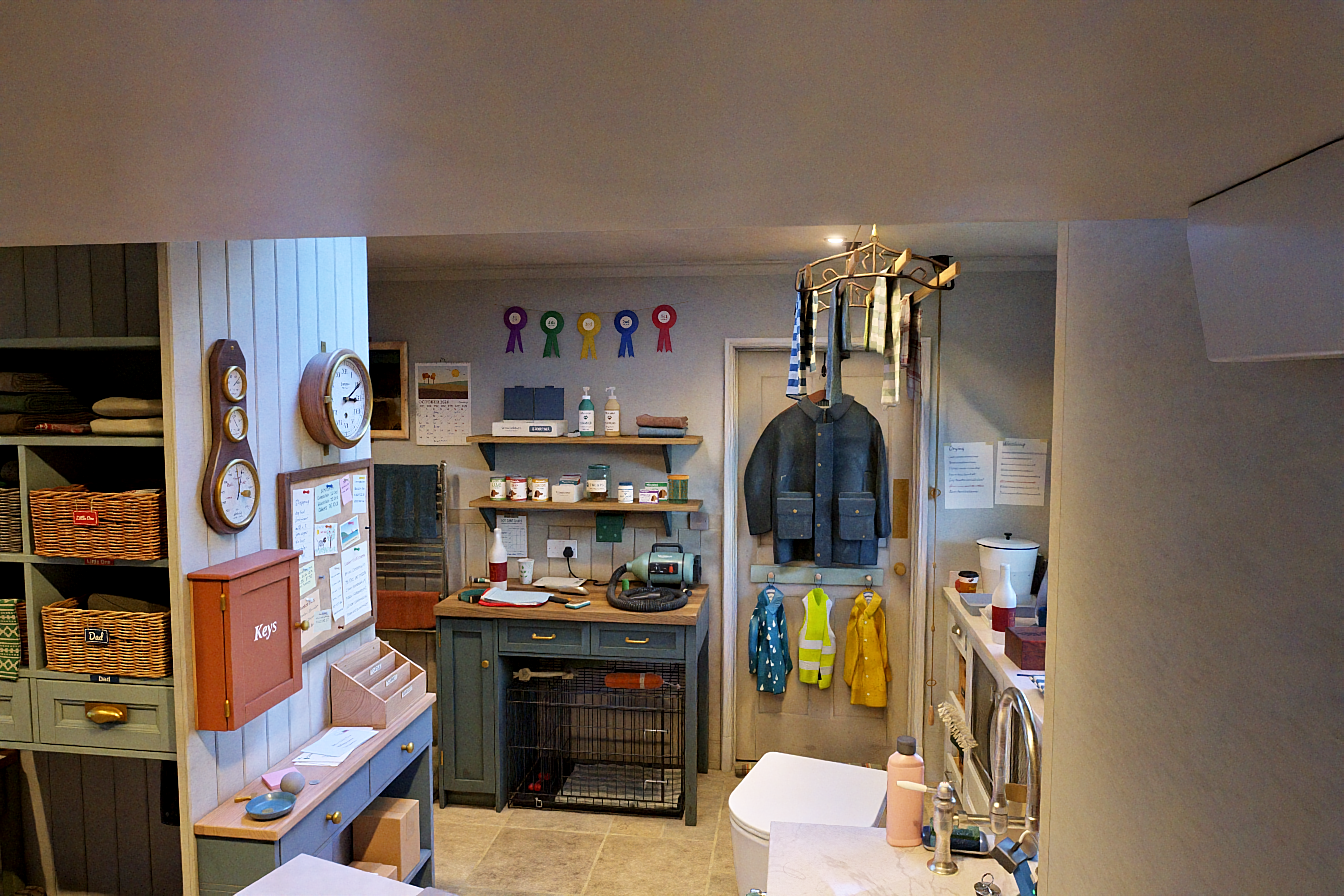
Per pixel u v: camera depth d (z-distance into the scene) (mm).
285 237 420
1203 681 369
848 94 213
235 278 2011
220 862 1886
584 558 4241
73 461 2047
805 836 1797
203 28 172
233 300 2005
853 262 2323
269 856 1869
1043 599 3322
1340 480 278
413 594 4257
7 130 241
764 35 177
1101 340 498
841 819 2613
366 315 2634
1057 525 577
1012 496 3951
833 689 4230
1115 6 162
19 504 1948
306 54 186
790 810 2669
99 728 1935
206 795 1924
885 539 4153
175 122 235
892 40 179
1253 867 327
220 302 1959
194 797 1885
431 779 2693
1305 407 297
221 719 1874
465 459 4289
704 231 3251
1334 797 278
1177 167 283
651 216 369
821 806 2694
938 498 3997
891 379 2756
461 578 4332
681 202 340
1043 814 600
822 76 200
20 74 197
